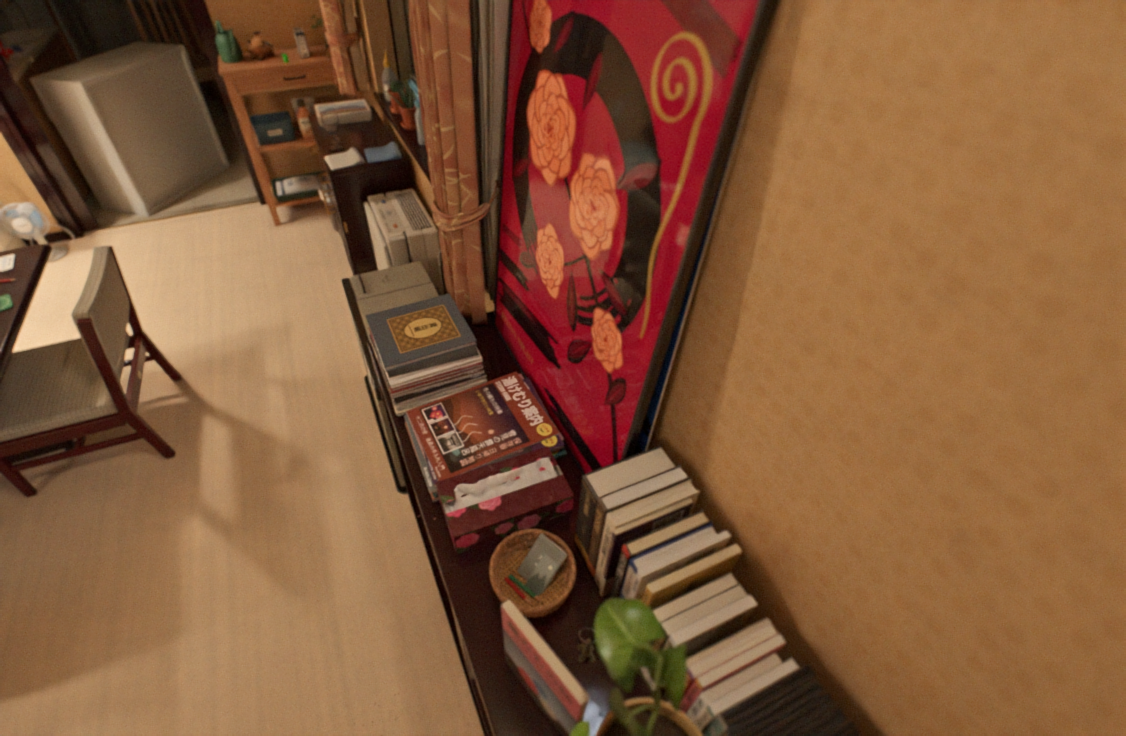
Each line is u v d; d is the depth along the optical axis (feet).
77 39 14.655
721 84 1.837
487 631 2.857
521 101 3.302
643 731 1.718
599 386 3.123
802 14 1.577
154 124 10.691
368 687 4.765
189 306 8.744
